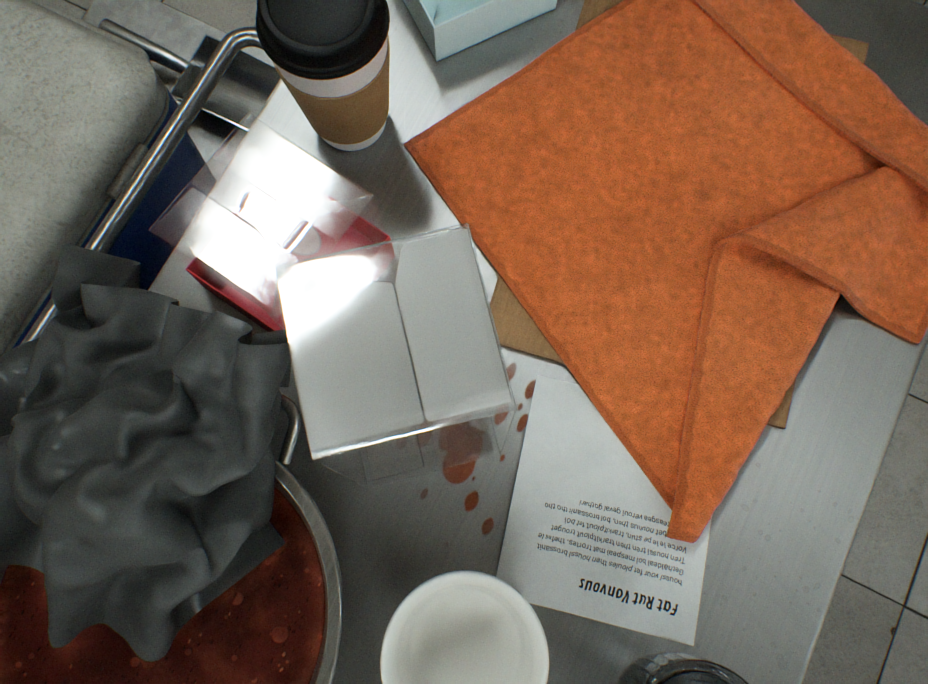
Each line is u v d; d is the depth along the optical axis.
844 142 0.469
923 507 1.269
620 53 0.484
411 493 0.426
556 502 0.424
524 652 0.378
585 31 0.488
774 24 0.486
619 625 0.409
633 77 0.480
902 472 1.282
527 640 0.369
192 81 0.916
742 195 0.461
